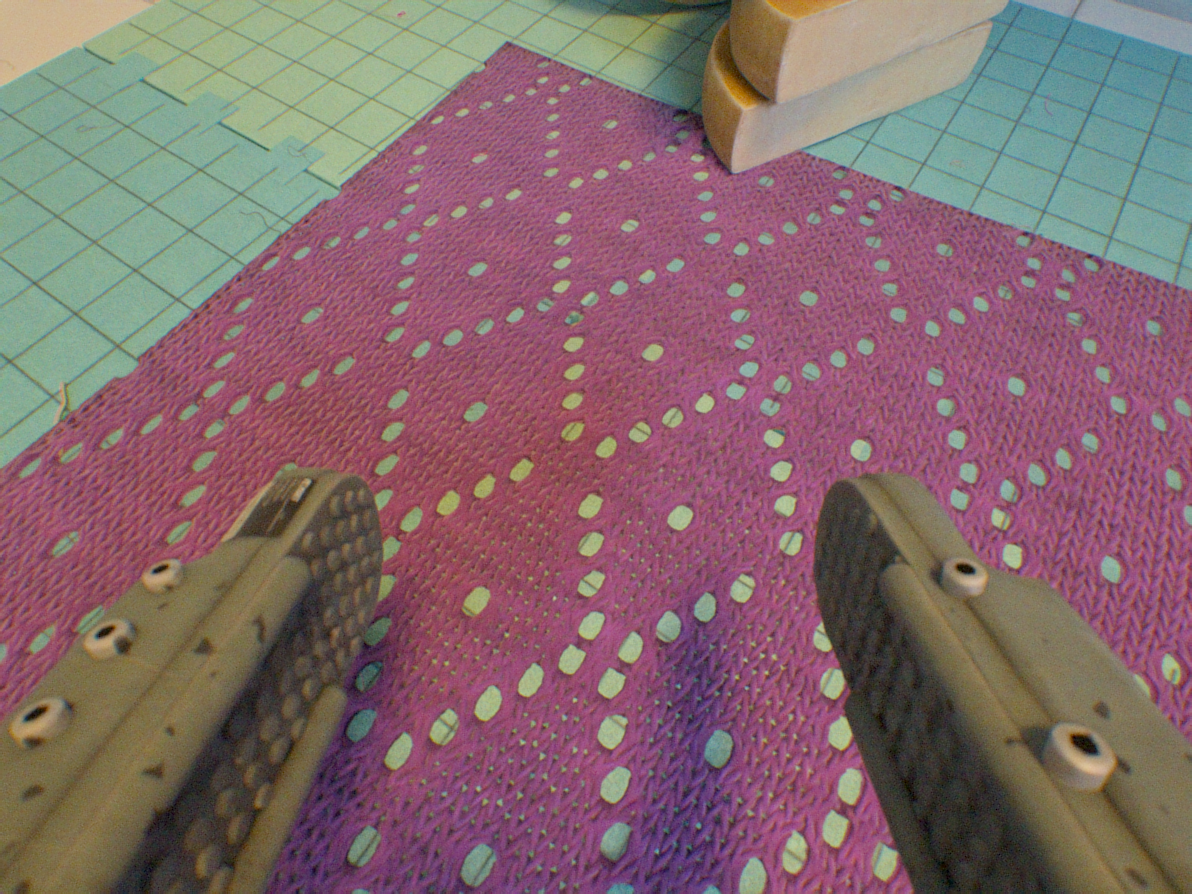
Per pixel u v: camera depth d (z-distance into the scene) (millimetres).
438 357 207
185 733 52
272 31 305
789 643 163
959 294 220
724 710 155
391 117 273
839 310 217
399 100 278
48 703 51
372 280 223
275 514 77
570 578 171
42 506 181
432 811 144
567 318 219
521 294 223
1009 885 51
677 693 157
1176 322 214
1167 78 287
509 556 174
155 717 52
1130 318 215
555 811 147
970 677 56
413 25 307
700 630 164
